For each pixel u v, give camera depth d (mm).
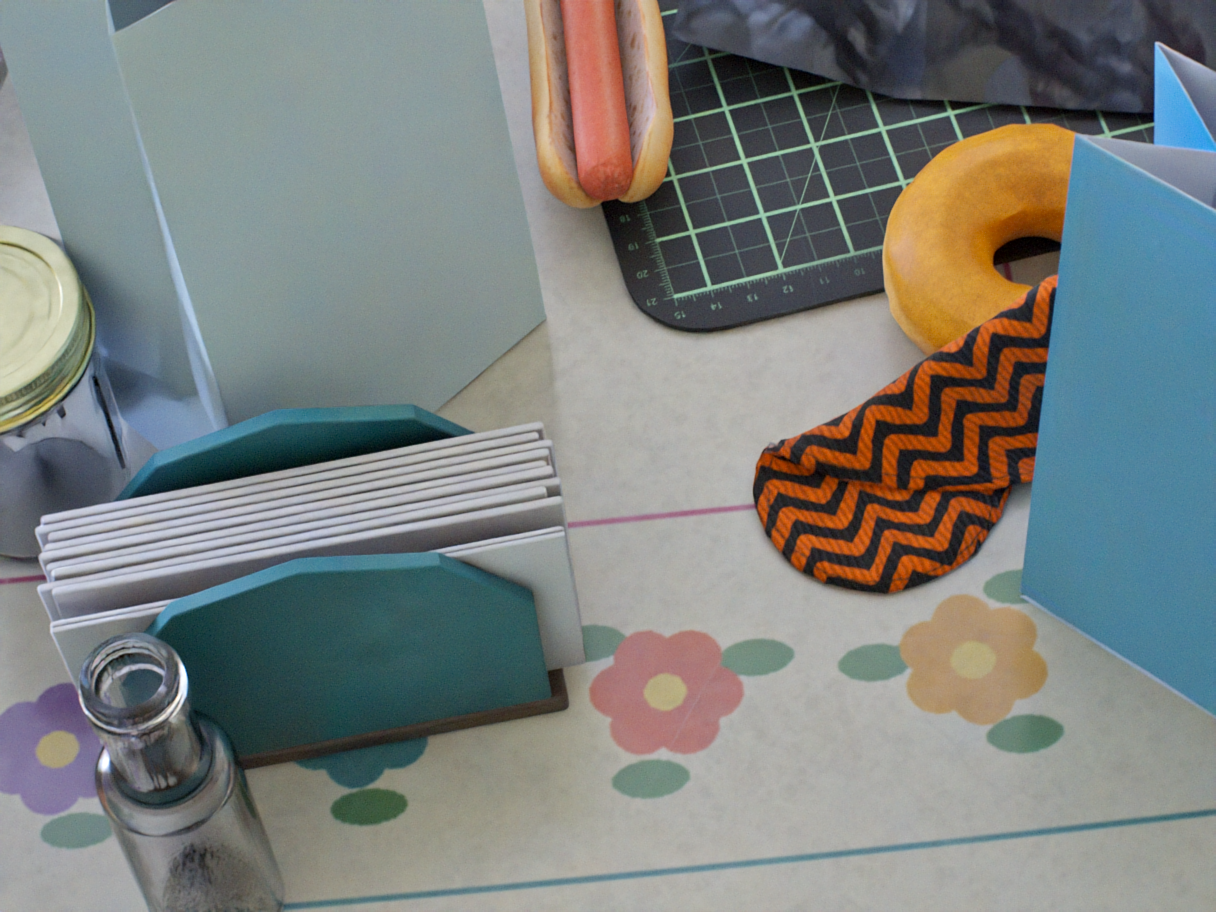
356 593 947
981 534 1040
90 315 1014
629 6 1148
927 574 1033
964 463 1049
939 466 1049
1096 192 875
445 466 970
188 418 1063
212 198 934
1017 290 1056
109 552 962
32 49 934
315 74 932
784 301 1100
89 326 1009
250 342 989
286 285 984
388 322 1037
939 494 1049
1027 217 1081
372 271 1012
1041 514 992
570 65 1127
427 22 962
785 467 1061
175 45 880
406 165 994
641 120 1115
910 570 1033
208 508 968
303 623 955
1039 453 972
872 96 1148
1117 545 975
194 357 1024
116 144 959
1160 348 899
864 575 1035
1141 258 880
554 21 1148
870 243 1111
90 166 974
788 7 1159
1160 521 951
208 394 1024
